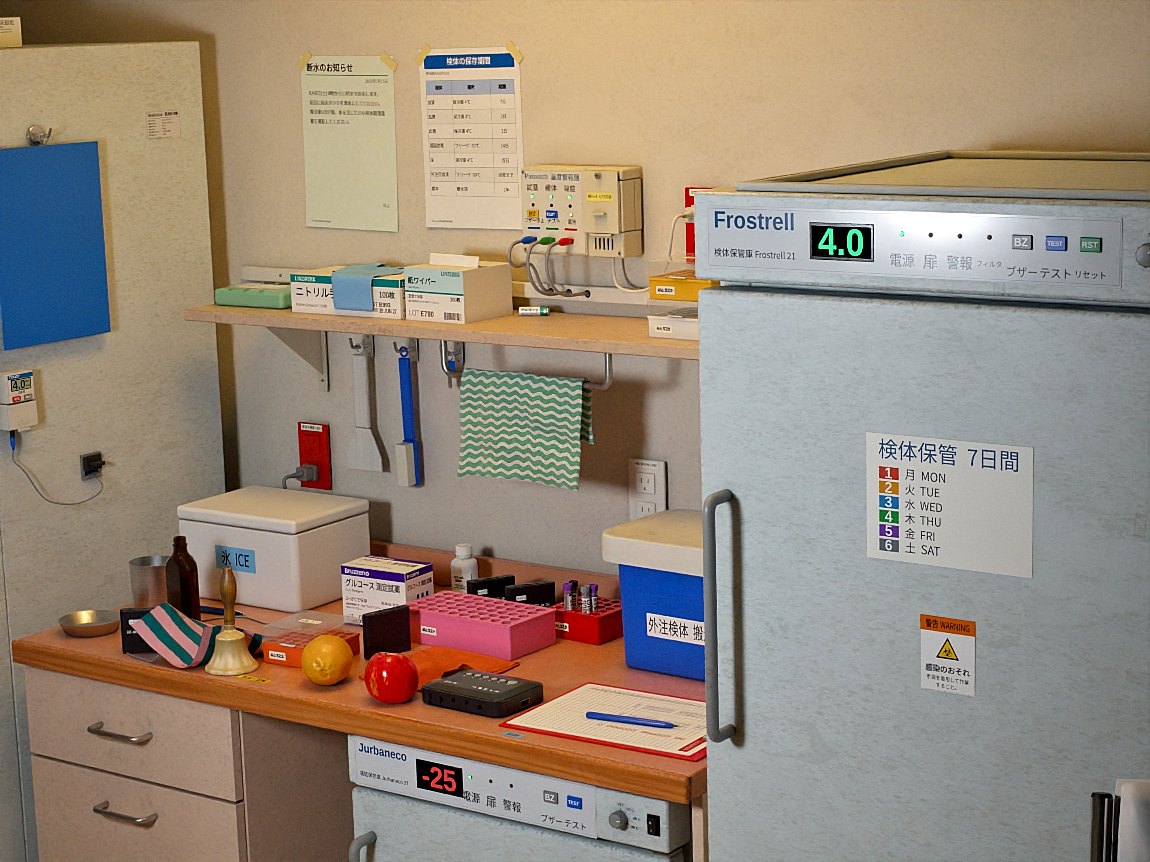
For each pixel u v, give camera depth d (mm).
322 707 3312
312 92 3979
